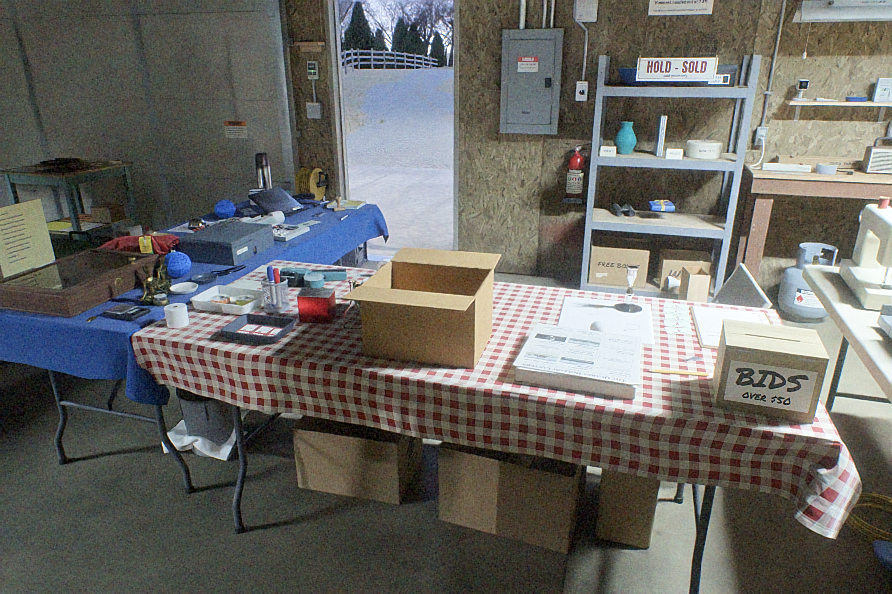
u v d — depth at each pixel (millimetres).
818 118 3656
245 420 2635
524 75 3972
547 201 4314
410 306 1571
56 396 2291
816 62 3563
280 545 2017
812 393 1321
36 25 4987
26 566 1935
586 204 4240
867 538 2028
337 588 1851
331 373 1614
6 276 2158
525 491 1953
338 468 2208
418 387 1548
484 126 4264
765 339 1374
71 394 2939
